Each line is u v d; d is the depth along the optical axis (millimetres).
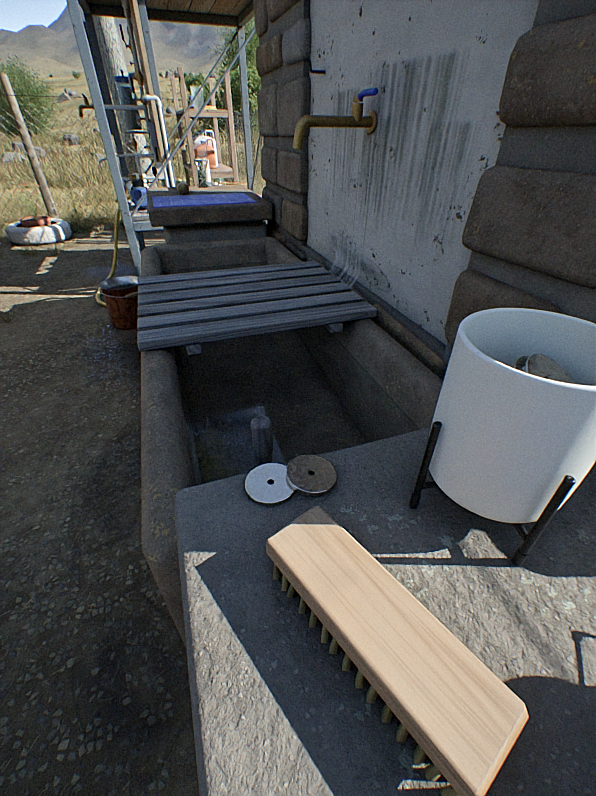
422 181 796
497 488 261
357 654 212
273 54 1353
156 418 643
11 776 683
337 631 222
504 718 187
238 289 1079
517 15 539
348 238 1164
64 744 719
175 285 1101
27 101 19934
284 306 980
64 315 2329
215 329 866
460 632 256
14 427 1468
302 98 1222
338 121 889
